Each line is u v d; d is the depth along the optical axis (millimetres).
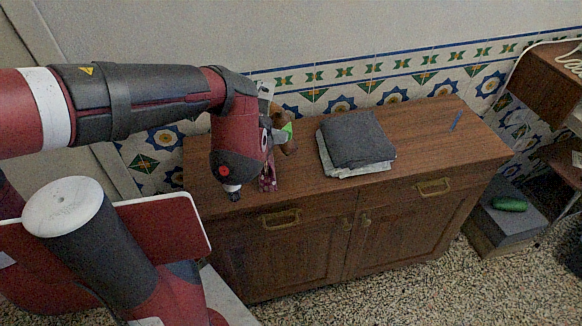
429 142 1062
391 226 1199
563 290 1533
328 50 1011
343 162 933
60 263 479
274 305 1506
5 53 814
